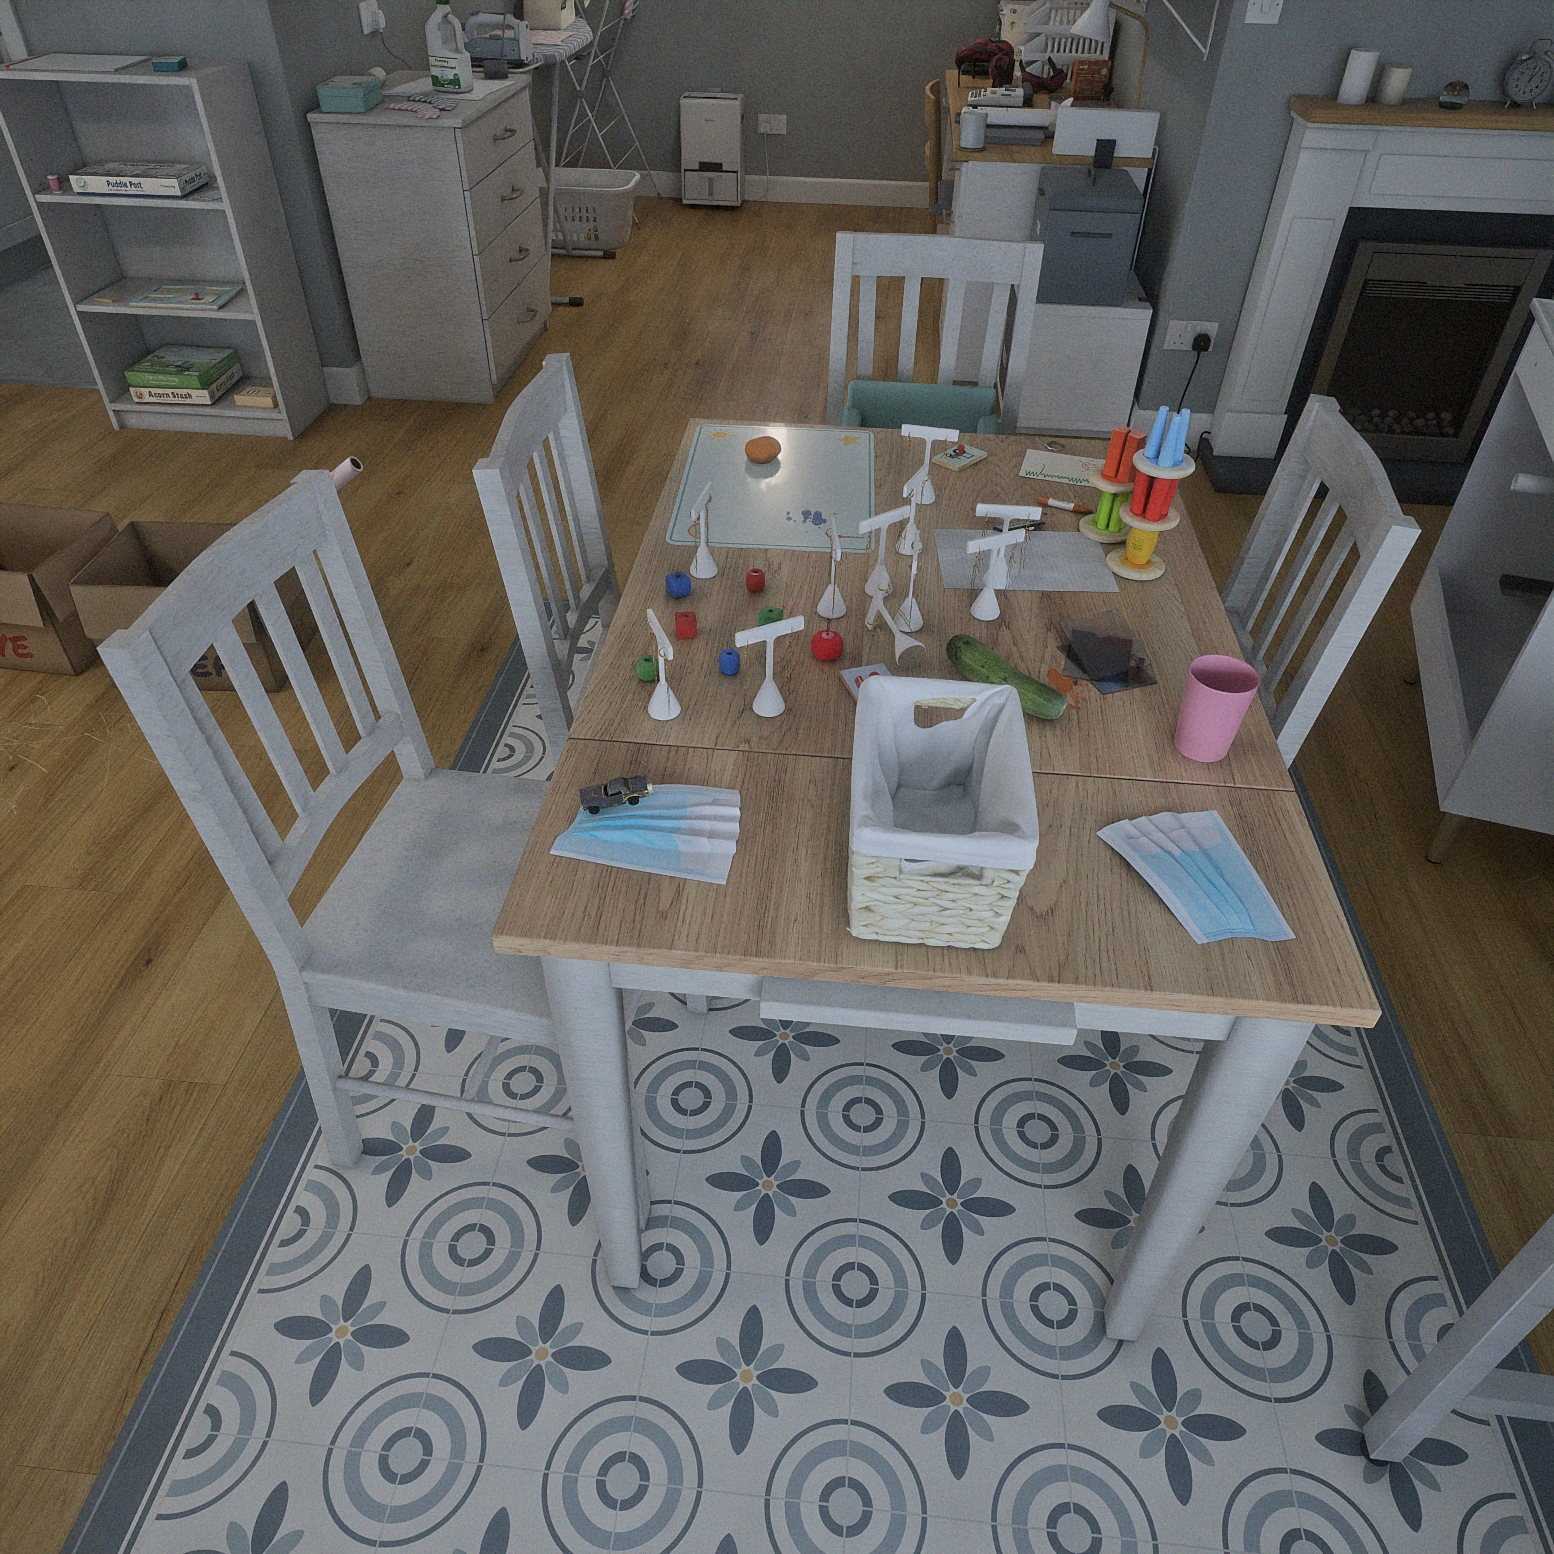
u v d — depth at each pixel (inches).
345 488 132.87
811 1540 52.17
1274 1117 69.72
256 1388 56.83
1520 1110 70.44
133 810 89.57
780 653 55.29
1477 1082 71.98
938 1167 66.77
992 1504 53.40
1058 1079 71.59
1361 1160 67.55
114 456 138.47
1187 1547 52.19
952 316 90.90
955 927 40.22
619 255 205.47
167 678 44.96
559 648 67.50
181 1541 51.75
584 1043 46.37
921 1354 58.59
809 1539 52.20
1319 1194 65.82
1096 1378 57.82
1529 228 122.82
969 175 144.68
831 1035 73.92
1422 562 123.33
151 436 143.05
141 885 83.34
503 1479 53.89
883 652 55.49
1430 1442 55.76
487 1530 52.27
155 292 136.95
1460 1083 71.90
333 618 57.45
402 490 132.70
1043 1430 55.90
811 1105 69.86
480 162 138.58
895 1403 56.75
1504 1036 74.77
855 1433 55.67
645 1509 53.02
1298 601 116.67
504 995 53.50
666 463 139.37
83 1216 63.69
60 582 99.42
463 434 144.98
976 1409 56.59
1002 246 87.08
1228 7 116.66
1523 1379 49.91
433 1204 64.50
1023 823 37.91
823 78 221.73
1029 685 50.90
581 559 72.15
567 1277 61.39
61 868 84.55
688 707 51.81
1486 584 99.96
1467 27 114.48
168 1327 59.10
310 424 146.61
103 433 143.52
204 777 47.29
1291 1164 67.28
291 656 54.24
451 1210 64.24
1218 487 135.01
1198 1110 46.33
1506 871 86.70
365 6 144.93
